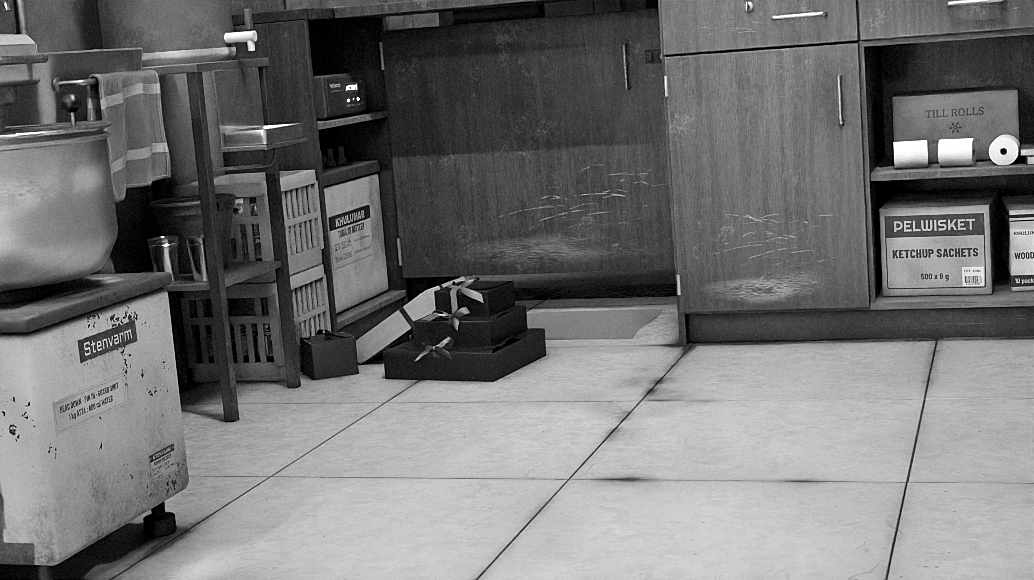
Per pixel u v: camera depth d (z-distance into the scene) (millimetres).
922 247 3871
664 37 3874
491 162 4596
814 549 2403
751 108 3842
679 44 3866
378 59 4677
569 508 2709
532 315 4609
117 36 3517
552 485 2856
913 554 2346
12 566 2633
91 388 2470
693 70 3867
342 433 3372
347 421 3478
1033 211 3815
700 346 3988
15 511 2375
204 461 3227
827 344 3890
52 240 2410
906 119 3969
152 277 2653
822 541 2436
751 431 3122
